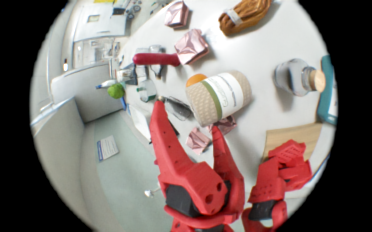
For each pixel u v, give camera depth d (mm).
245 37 92
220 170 65
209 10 102
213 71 154
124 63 484
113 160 313
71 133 227
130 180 240
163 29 191
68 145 150
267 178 54
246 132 142
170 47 199
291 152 54
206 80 101
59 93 224
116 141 451
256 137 128
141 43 281
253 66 103
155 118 59
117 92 558
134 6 1204
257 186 56
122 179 232
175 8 116
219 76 99
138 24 1689
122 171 271
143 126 523
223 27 93
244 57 108
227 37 112
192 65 178
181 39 140
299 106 56
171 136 55
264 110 110
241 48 105
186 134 264
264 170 72
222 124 145
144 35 255
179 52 154
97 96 626
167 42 199
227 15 73
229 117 144
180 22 131
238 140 158
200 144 196
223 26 92
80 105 470
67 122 212
